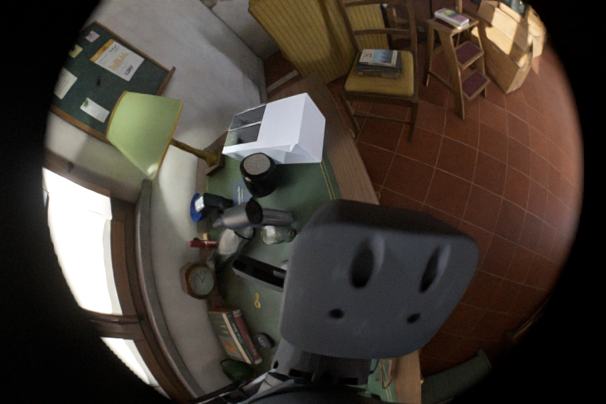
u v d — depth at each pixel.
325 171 0.388
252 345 0.300
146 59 0.453
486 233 0.618
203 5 1.072
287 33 0.814
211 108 0.930
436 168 0.907
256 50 2.038
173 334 0.219
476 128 0.809
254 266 0.111
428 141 0.973
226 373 0.213
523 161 0.540
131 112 0.232
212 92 0.981
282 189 0.425
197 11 0.953
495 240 0.563
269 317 0.328
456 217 0.762
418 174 0.953
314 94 0.476
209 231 0.516
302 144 0.320
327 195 0.369
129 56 0.337
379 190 1.042
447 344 0.422
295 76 1.756
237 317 0.340
